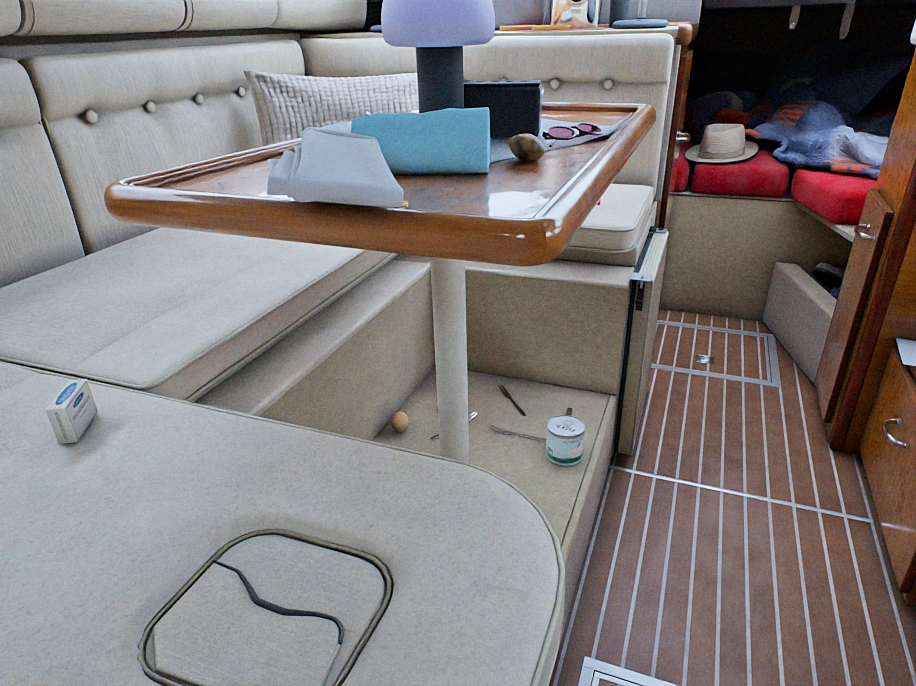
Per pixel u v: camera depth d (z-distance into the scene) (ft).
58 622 1.796
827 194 6.820
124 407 2.803
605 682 3.980
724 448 6.054
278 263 4.414
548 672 1.799
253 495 2.260
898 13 10.254
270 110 5.924
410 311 5.308
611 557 4.877
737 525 5.153
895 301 5.242
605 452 5.273
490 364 5.836
